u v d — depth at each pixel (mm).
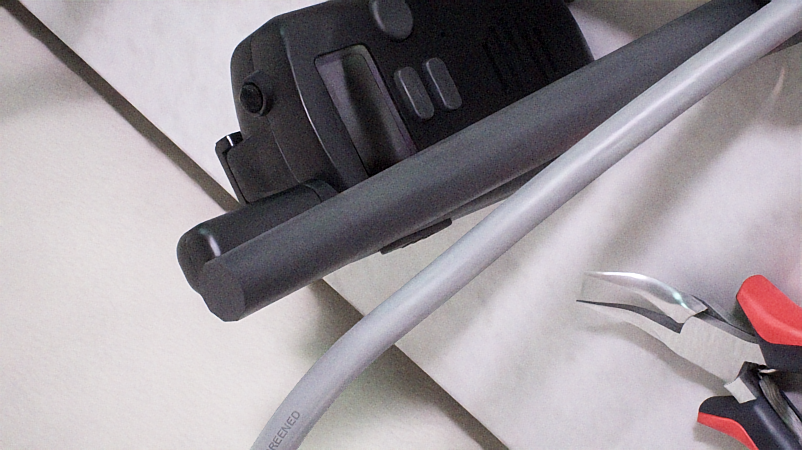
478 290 473
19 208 538
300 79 369
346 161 369
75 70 594
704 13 352
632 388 449
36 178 549
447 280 278
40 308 510
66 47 602
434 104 388
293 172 373
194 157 531
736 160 412
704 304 420
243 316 271
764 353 406
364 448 505
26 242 528
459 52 397
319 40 375
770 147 405
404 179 293
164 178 566
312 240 278
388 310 279
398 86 384
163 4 523
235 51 383
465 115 392
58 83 586
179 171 571
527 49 410
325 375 280
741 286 407
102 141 571
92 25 545
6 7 608
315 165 369
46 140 564
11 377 488
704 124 415
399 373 531
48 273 521
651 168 428
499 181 308
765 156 407
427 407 524
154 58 531
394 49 386
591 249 445
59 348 500
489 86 399
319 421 508
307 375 281
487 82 399
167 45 526
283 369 519
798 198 404
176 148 579
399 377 530
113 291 523
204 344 518
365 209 286
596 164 277
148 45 531
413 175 294
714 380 432
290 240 276
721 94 410
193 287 354
